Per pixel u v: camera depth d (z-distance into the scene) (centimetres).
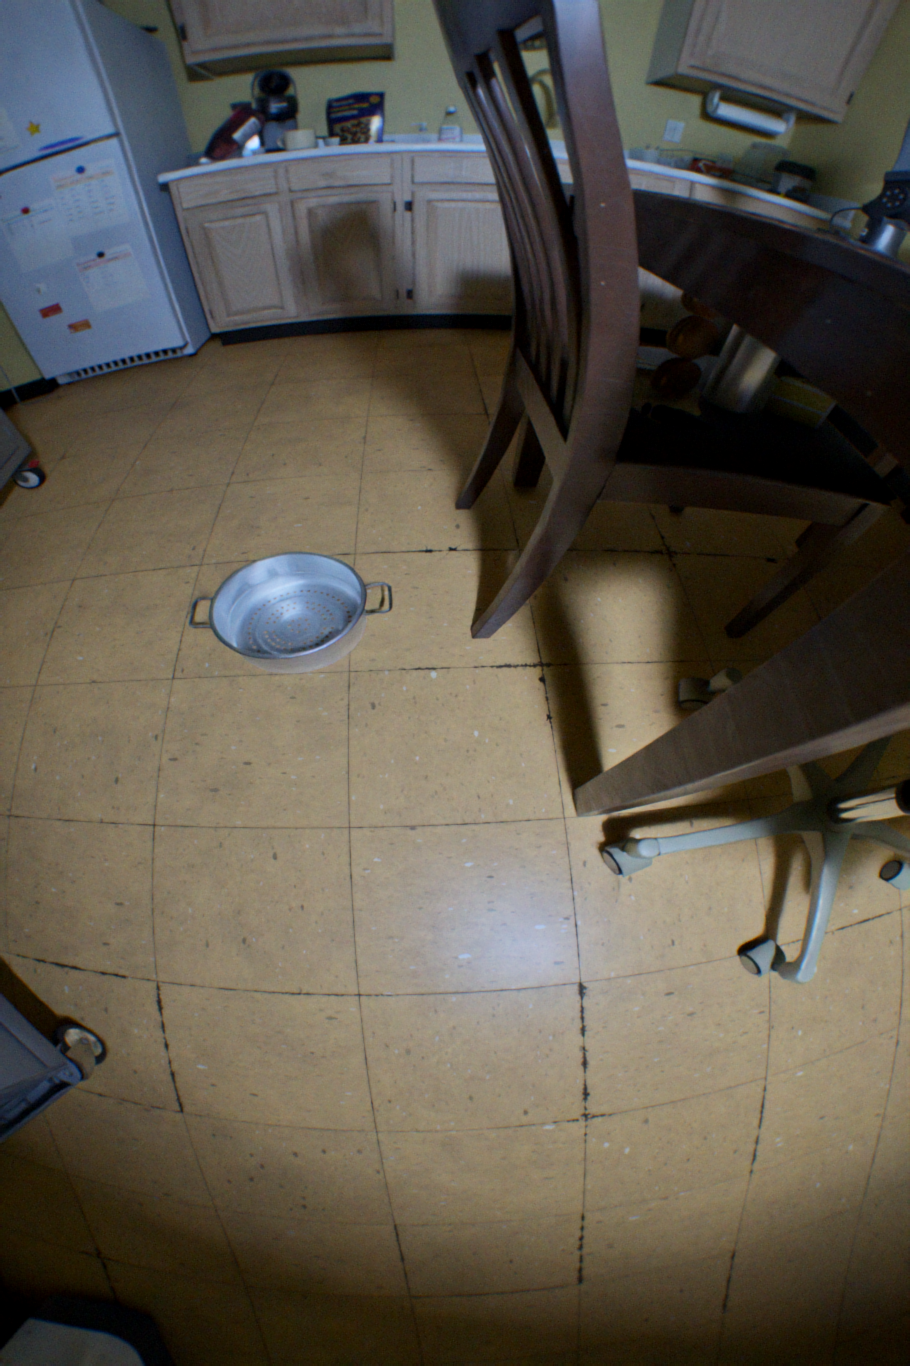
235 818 71.0
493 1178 43.5
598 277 23.8
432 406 119.3
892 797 46.1
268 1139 46.0
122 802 71.0
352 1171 43.6
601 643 86.0
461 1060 55.2
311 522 97.7
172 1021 55.4
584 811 68.4
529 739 77.9
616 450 43.2
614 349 30.8
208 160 60.6
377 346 139.9
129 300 103.0
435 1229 36.5
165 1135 43.8
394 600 89.0
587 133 11.0
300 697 80.2
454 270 115.3
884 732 23.3
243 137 55.3
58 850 66.5
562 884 67.9
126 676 81.1
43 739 75.1
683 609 90.0
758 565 96.4
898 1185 30.2
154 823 69.9
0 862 64.4
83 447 114.6
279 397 122.5
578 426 40.1
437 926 64.8
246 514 98.9
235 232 88.5
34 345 108.6
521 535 96.9
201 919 63.6
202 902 64.8
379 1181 42.7
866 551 101.5
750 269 18.3
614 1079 53.1
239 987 59.1
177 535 96.3
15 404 136.2
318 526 97.2
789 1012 56.7
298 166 65.3
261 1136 46.2
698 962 61.9
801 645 24.7
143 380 134.1
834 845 55.9
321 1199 39.6
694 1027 56.8
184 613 87.2
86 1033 50.6
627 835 71.2
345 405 119.5
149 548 94.7
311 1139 46.7
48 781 71.7
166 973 59.1
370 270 113.3
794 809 58.6
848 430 126.6
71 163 41.0
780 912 65.0
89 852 66.9
